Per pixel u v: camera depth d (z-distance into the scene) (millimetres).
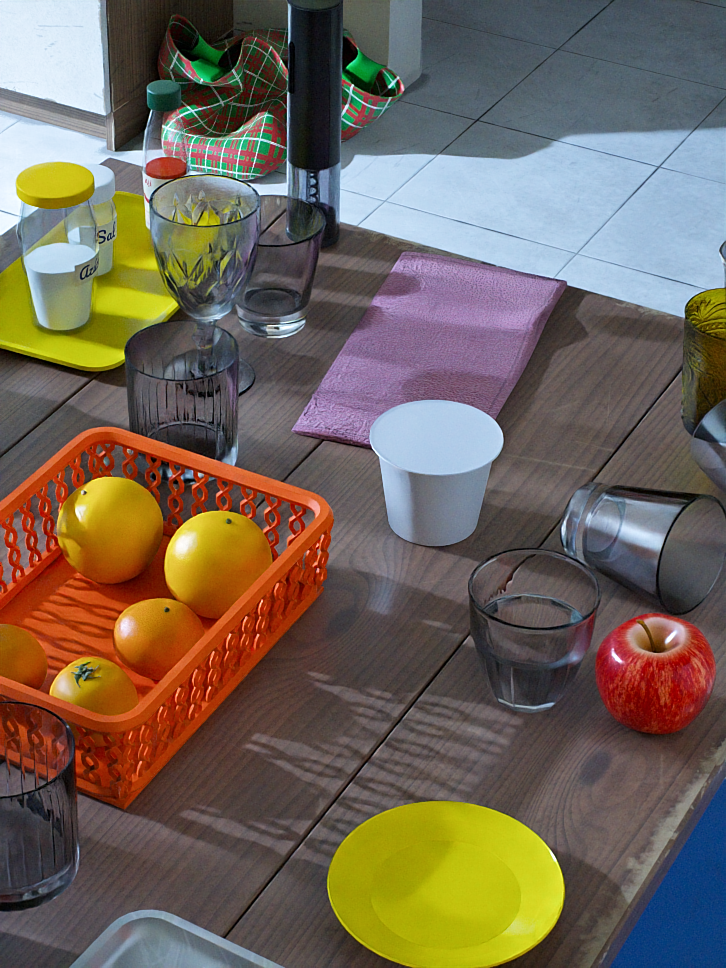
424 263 1976
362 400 1800
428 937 1336
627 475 1735
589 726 1502
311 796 1443
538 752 1480
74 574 1616
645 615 1496
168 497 1642
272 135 3686
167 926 1330
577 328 1906
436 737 1490
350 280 1963
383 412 1788
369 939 1325
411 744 1484
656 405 1814
